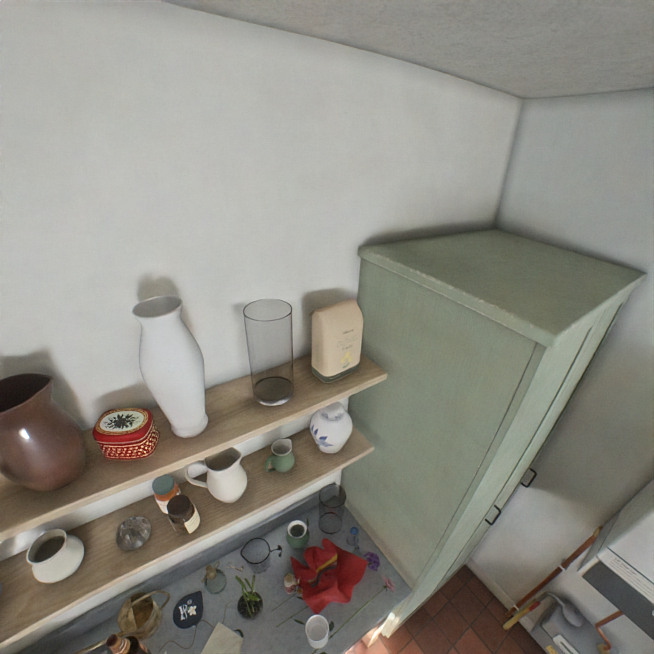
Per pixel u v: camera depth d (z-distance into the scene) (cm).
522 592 162.2
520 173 112.2
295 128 66.7
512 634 163.8
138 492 87.4
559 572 135.3
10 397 53.1
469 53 62.8
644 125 80.5
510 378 63.7
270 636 101.4
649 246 86.6
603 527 114.5
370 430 115.9
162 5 45.5
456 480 84.8
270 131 64.2
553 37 51.6
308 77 62.8
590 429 114.5
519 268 82.8
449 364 77.1
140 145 52.7
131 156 52.7
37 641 91.2
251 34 53.6
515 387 63.2
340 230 86.3
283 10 47.5
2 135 42.5
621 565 89.2
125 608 96.4
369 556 126.7
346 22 51.4
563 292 69.8
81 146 48.0
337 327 80.9
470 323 68.9
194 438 70.6
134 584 104.7
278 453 103.6
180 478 94.2
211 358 82.0
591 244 99.3
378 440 113.2
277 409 79.8
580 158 94.7
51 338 58.2
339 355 85.2
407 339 87.3
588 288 73.2
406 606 130.4
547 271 82.4
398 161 86.1
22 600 65.8
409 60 71.5
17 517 51.8
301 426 115.4
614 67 64.2
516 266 84.1
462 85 85.7
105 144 49.7
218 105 56.5
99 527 80.6
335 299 96.8
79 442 57.5
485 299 63.8
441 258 85.6
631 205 87.5
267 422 75.9
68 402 65.4
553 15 44.3
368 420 115.2
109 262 58.6
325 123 69.8
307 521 139.7
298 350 97.8
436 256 86.9
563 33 49.8
